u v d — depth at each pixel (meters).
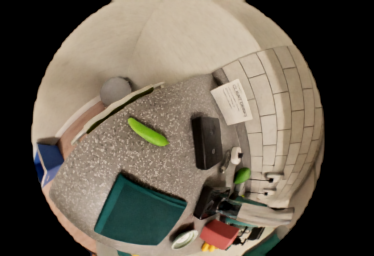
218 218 0.270
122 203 0.092
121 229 0.074
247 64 0.177
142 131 0.124
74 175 0.060
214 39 0.185
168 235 0.132
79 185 0.062
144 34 0.294
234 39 0.143
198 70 0.322
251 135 0.323
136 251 0.069
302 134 0.102
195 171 0.195
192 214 0.181
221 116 0.288
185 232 0.145
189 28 0.190
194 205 0.187
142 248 0.083
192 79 0.217
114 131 0.110
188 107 0.197
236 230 0.144
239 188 0.343
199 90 0.229
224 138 0.288
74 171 0.061
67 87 0.196
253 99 0.239
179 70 0.377
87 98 0.500
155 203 0.122
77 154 0.070
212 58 0.249
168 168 0.156
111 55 0.331
